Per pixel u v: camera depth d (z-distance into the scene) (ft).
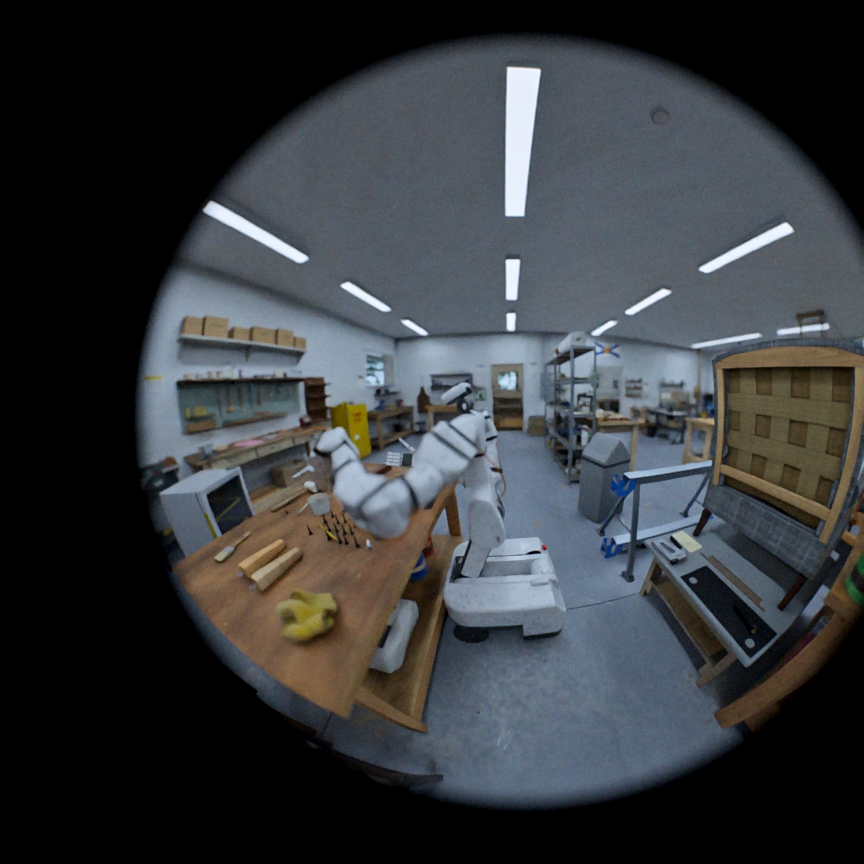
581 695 1.488
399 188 2.979
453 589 2.562
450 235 5.422
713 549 2.541
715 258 4.710
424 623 2.236
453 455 1.687
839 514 0.670
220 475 1.724
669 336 17.027
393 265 6.528
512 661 2.136
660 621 2.493
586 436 8.917
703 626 1.708
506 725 1.085
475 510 2.480
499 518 2.552
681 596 2.480
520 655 2.250
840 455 0.779
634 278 8.071
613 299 10.855
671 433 18.567
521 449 14.657
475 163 2.713
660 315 12.238
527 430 20.531
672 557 2.579
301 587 0.996
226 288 2.424
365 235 4.328
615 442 5.861
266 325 4.919
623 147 2.024
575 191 3.639
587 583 3.805
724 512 2.554
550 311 13.668
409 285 8.522
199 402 2.213
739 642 0.912
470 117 1.499
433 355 18.743
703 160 1.601
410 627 1.958
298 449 7.449
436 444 1.639
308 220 2.675
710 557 2.389
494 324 16.631
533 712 1.285
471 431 2.135
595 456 6.131
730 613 1.324
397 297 9.569
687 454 9.873
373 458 11.858
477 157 2.544
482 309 13.055
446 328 16.810
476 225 5.080
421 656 1.677
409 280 8.041
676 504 6.509
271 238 2.288
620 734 0.784
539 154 2.533
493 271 8.235
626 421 8.836
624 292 9.734
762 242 2.849
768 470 1.832
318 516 2.113
